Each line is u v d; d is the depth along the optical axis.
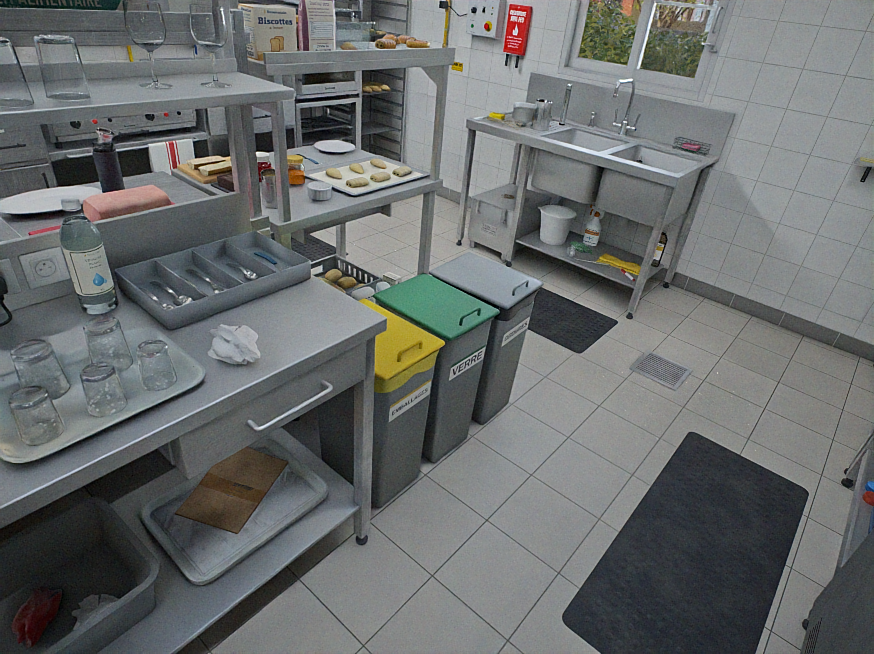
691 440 2.419
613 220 3.853
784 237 3.204
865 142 2.810
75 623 1.345
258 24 1.524
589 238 3.650
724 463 2.315
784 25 2.849
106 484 1.945
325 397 1.331
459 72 4.227
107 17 1.213
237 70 1.494
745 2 2.919
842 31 2.711
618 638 1.642
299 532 1.622
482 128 3.443
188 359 1.128
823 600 1.549
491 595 1.728
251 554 1.548
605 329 3.156
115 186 1.837
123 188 1.865
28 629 1.285
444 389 1.949
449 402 2.019
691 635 1.670
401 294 1.999
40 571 1.428
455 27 4.106
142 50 3.531
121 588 1.428
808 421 2.621
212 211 1.522
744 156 3.185
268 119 3.581
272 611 1.622
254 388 1.120
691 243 3.562
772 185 3.147
